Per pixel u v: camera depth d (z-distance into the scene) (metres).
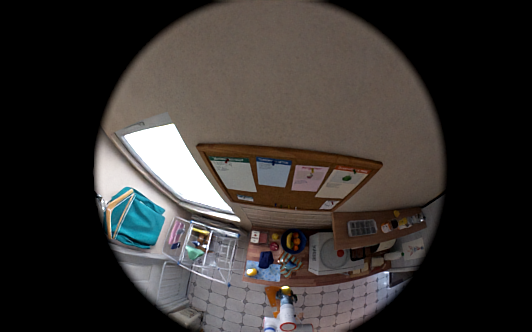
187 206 1.107
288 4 0.062
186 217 1.337
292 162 0.324
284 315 0.290
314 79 0.161
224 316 0.863
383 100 0.147
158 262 0.749
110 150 0.344
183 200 1.095
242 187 0.478
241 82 0.181
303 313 0.933
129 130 0.323
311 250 0.877
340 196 0.446
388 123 0.180
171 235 0.919
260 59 0.145
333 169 0.322
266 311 0.987
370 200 0.482
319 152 0.288
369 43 0.079
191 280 1.186
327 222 0.805
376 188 0.390
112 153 0.365
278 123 0.247
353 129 0.222
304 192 0.449
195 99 0.208
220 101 0.214
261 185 0.445
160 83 0.161
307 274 0.794
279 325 0.254
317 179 0.370
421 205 0.523
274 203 0.572
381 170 0.303
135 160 0.551
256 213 0.770
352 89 0.156
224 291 1.166
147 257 0.586
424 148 0.177
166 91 0.181
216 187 0.549
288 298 0.415
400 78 0.096
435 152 0.162
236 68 0.158
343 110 0.194
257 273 0.813
